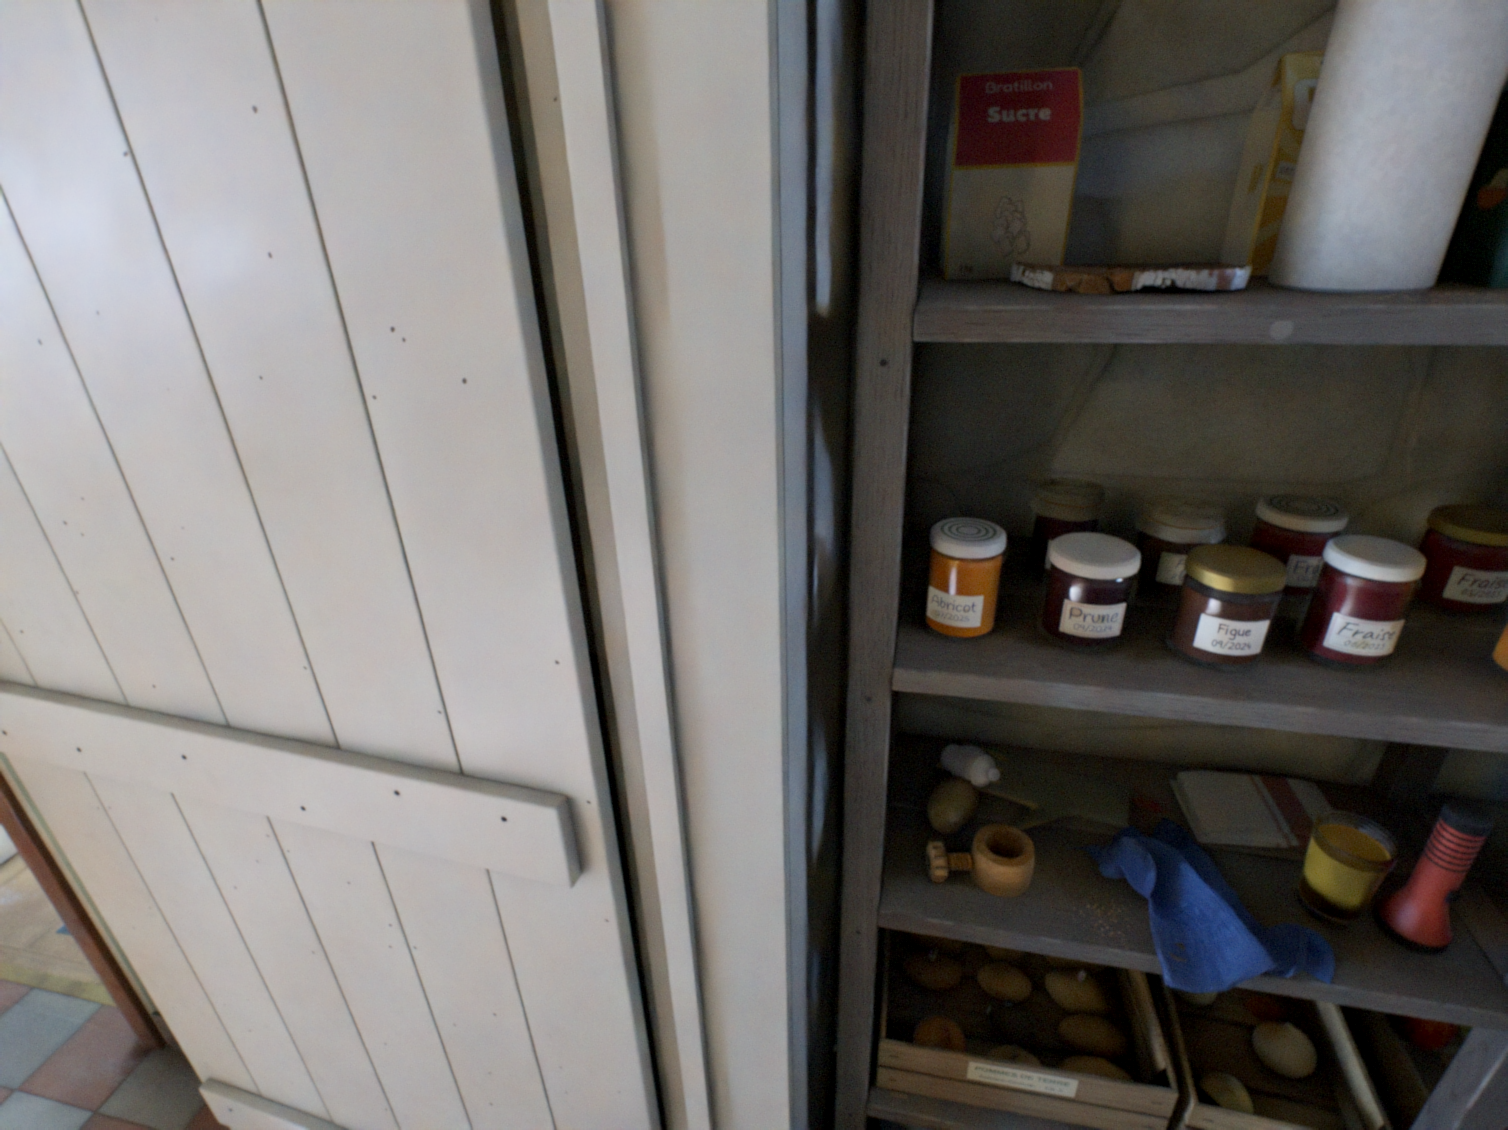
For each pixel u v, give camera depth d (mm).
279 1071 1168
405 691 690
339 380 558
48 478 705
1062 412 904
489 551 588
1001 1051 1029
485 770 706
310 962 978
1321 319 513
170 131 508
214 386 599
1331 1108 1003
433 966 892
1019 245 696
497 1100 996
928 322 569
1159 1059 968
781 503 560
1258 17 707
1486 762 974
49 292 603
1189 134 757
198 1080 1526
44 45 508
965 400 920
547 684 634
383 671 687
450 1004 920
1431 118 495
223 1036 1171
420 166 469
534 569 583
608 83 445
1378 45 497
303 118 477
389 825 756
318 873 875
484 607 616
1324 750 1020
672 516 569
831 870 1193
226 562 684
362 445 579
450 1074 1003
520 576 590
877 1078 1022
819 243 638
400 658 672
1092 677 686
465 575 607
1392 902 812
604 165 458
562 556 578
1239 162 758
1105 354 869
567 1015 853
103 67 504
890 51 505
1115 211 800
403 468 577
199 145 507
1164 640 737
